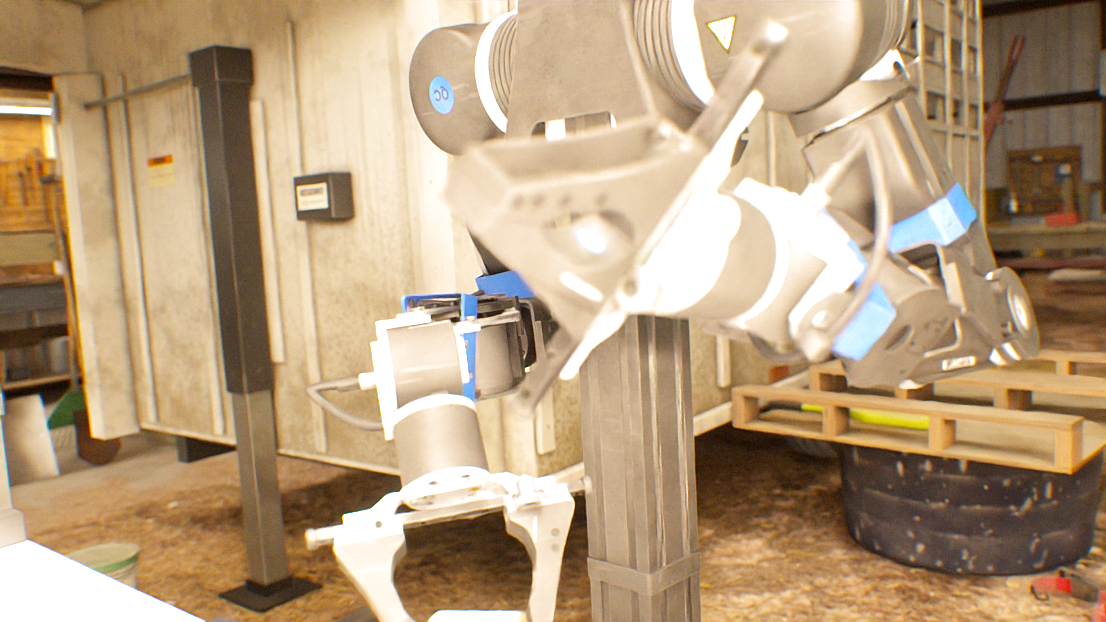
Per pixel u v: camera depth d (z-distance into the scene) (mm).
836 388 3141
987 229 7622
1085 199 11907
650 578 659
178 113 2847
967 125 4998
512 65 674
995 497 2474
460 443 568
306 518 3439
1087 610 2276
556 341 364
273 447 2679
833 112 532
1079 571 2517
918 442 2439
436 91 745
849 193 547
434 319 661
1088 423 2522
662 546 674
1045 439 2385
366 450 2463
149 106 2950
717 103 325
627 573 673
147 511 3639
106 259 3143
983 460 2259
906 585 2508
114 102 3088
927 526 2569
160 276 3028
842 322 405
